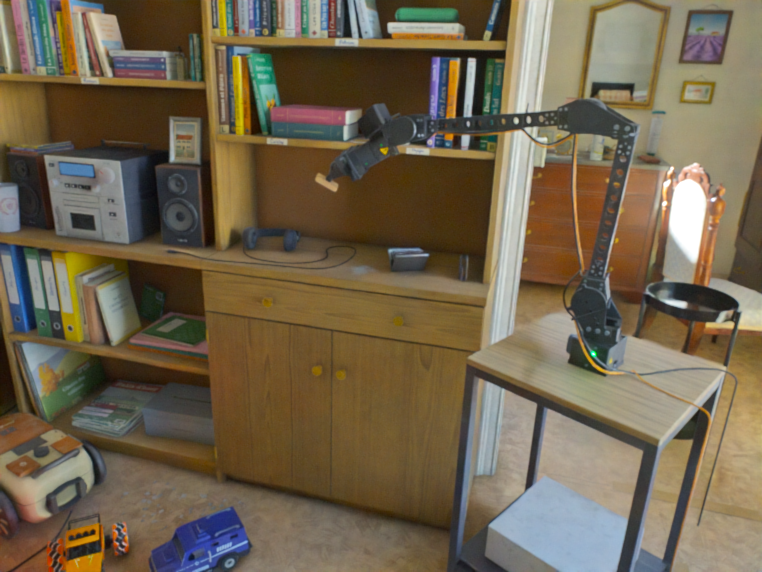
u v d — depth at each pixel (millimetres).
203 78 1657
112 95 2005
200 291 2162
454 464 1680
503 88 1420
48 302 1981
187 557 1562
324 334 1664
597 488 2023
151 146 2026
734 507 1950
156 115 1982
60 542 1622
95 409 2163
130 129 2028
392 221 1867
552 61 3809
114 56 1727
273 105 1697
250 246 1804
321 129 1601
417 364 1610
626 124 1135
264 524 1819
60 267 1915
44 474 1725
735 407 2548
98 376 2391
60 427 2129
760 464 2176
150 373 2359
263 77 1650
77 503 1880
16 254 1977
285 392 1767
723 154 3705
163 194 1782
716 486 2052
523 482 2041
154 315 2160
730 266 3901
